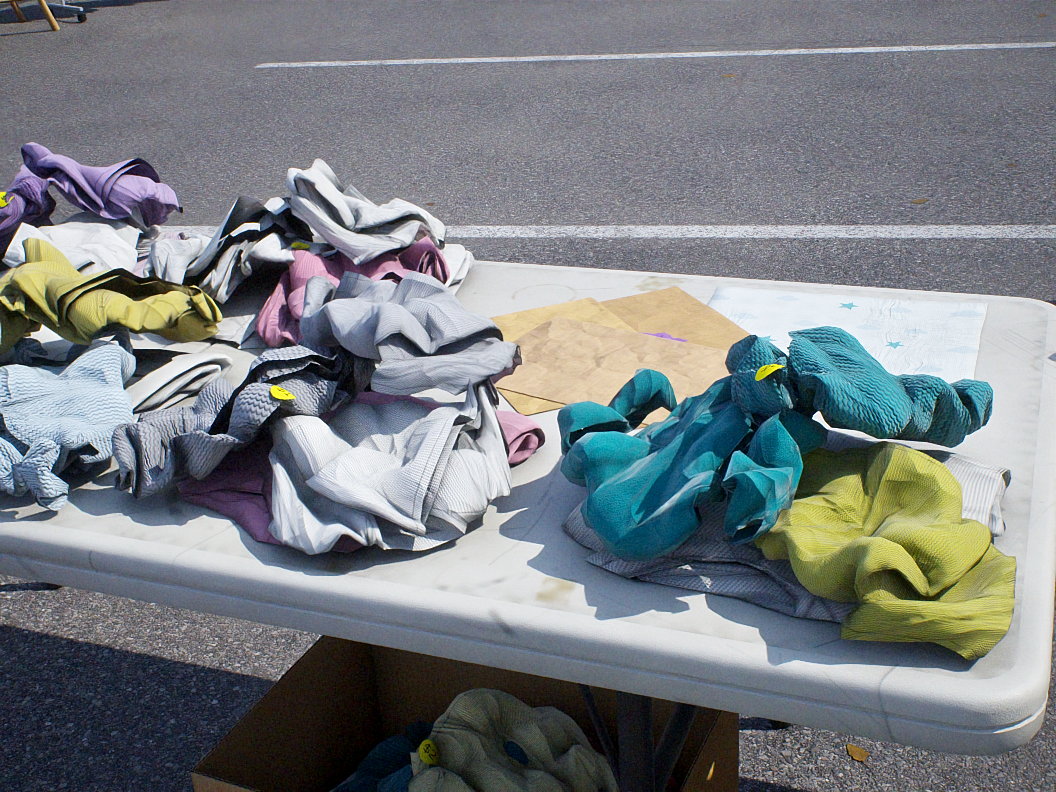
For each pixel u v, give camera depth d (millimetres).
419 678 1698
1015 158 4202
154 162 4908
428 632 998
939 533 914
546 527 1079
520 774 1370
